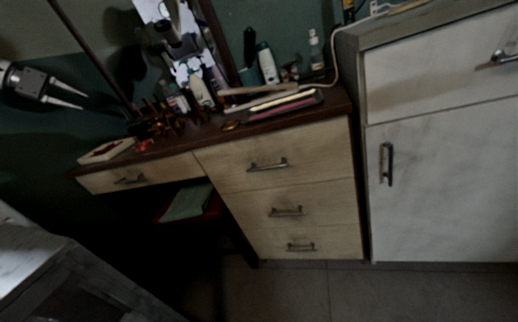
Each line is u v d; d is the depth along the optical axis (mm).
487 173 469
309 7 688
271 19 729
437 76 373
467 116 404
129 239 990
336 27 707
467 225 575
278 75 841
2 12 707
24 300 319
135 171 710
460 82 372
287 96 606
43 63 790
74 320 1078
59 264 359
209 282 993
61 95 828
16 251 407
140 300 484
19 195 674
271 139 524
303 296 803
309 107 472
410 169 500
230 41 797
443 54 352
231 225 810
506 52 335
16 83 583
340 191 587
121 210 954
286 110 473
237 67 852
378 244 702
